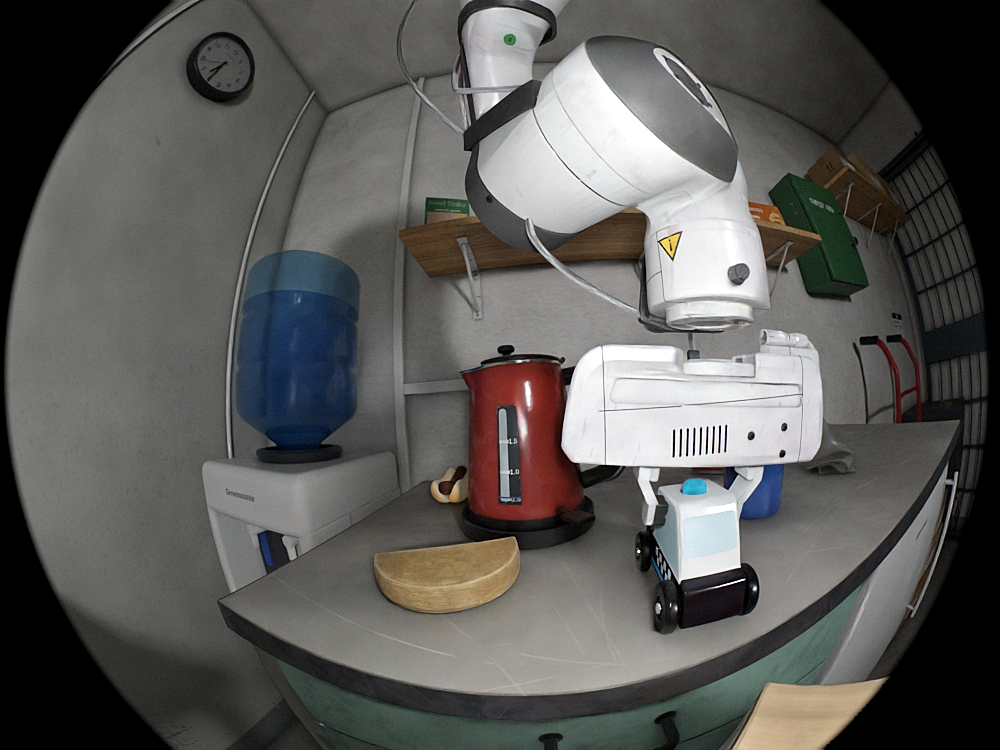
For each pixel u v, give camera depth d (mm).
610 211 149
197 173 388
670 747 63
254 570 393
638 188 119
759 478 141
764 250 536
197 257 468
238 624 115
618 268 670
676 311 159
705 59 578
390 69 770
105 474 184
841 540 106
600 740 102
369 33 554
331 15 400
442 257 624
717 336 620
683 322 166
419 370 697
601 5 463
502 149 143
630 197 129
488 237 560
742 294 119
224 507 333
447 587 179
